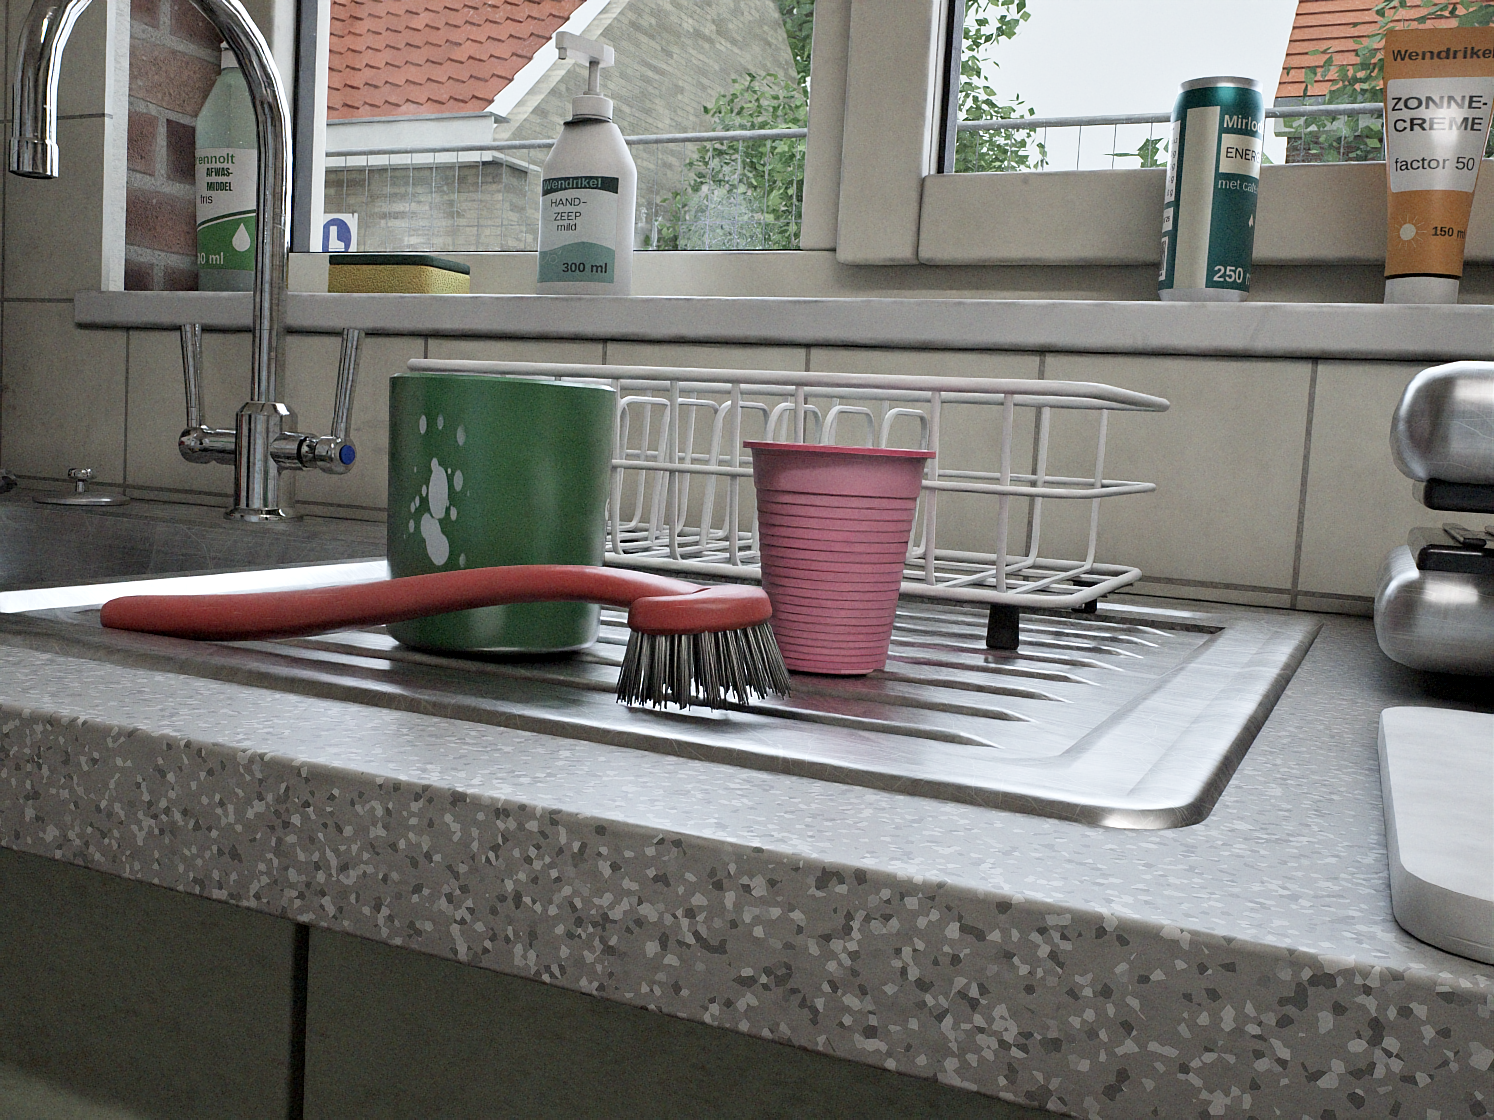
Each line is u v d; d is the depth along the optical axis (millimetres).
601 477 510
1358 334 776
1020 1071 253
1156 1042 242
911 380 576
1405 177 802
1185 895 258
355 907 316
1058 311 845
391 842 311
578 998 338
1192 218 841
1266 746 402
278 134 973
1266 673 519
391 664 478
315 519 1030
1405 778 318
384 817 311
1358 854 293
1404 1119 226
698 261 1100
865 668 506
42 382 1227
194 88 1262
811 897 268
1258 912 251
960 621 679
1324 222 889
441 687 407
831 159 1050
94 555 1005
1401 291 804
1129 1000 244
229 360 1134
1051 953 249
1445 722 395
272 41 1272
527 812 295
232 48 945
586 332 985
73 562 1014
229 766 330
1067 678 524
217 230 1167
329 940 370
